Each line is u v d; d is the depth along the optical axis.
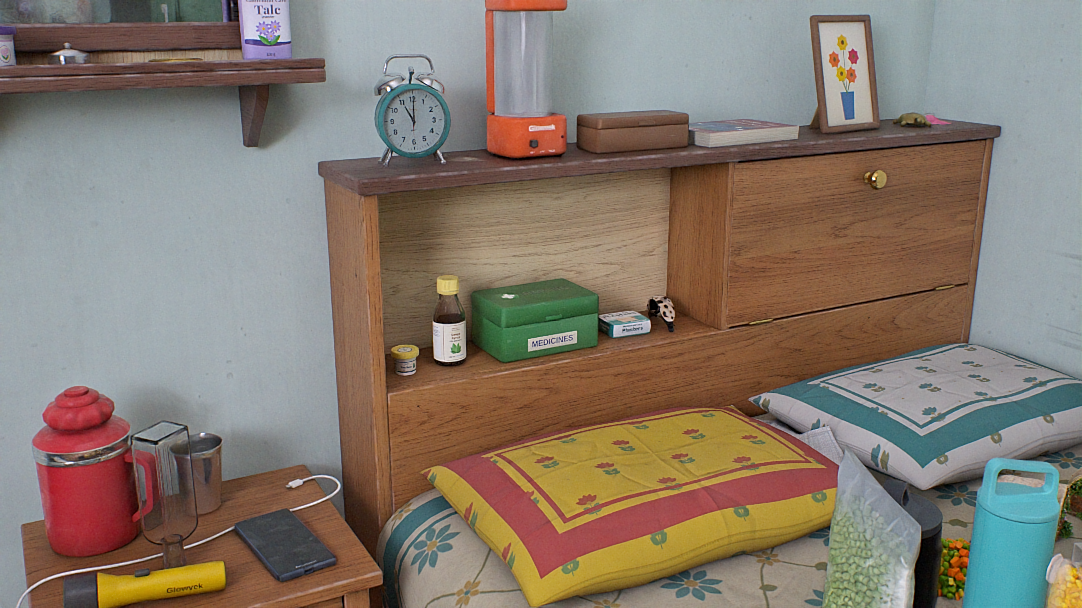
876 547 0.949
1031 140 1.806
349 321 1.430
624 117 1.506
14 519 1.363
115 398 1.387
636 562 1.168
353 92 1.441
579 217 1.659
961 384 1.579
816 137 1.687
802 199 1.674
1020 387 1.584
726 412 1.514
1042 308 1.832
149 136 1.325
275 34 1.288
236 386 1.466
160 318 1.390
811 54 1.829
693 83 1.720
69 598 1.097
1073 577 0.831
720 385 1.689
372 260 1.334
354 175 1.316
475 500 1.293
